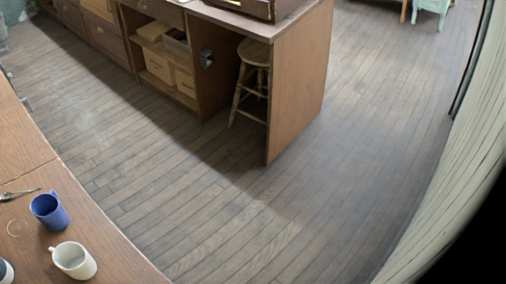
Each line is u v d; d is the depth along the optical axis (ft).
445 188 2.422
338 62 8.120
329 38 5.960
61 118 8.077
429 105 5.765
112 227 2.380
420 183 4.184
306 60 5.517
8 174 3.005
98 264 2.041
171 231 4.886
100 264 2.041
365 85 7.076
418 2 8.311
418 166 4.540
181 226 4.955
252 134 6.667
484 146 1.626
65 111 8.312
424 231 2.127
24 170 3.055
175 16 6.257
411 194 4.077
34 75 10.013
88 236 2.305
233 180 5.691
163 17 6.595
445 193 2.266
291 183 5.297
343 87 7.243
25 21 13.771
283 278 3.585
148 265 2.005
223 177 5.806
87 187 6.024
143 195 5.713
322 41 5.769
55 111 8.352
